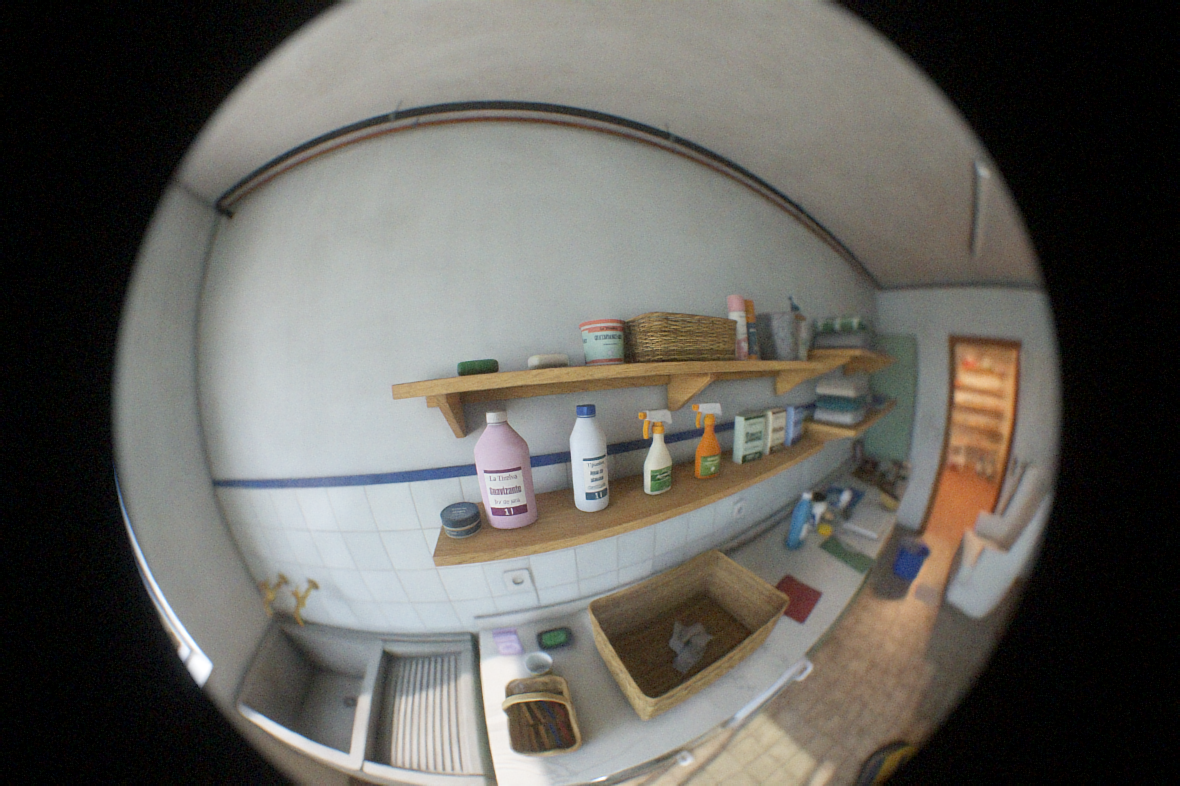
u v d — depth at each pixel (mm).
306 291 442
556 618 782
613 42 243
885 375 1440
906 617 550
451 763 200
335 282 478
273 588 359
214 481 295
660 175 738
